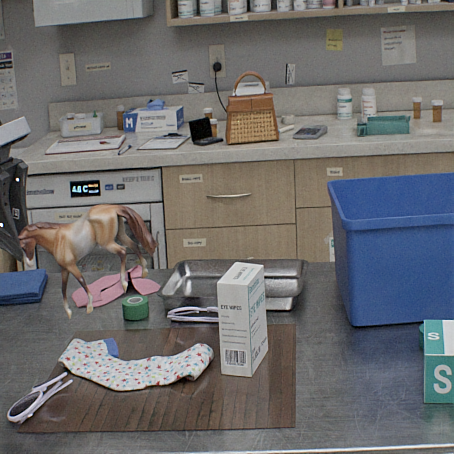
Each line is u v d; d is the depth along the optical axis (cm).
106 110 359.2
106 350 148.2
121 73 357.7
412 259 147.6
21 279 182.0
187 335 153.8
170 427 123.1
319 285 172.8
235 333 135.5
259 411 125.6
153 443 119.4
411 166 294.6
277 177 299.7
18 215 138.0
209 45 351.7
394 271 148.2
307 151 295.5
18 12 355.7
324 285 172.6
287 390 131.1
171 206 305.3
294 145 296.9
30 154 318.4
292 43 348.8
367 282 148.8
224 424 122.8
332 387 131.2
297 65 350.6
